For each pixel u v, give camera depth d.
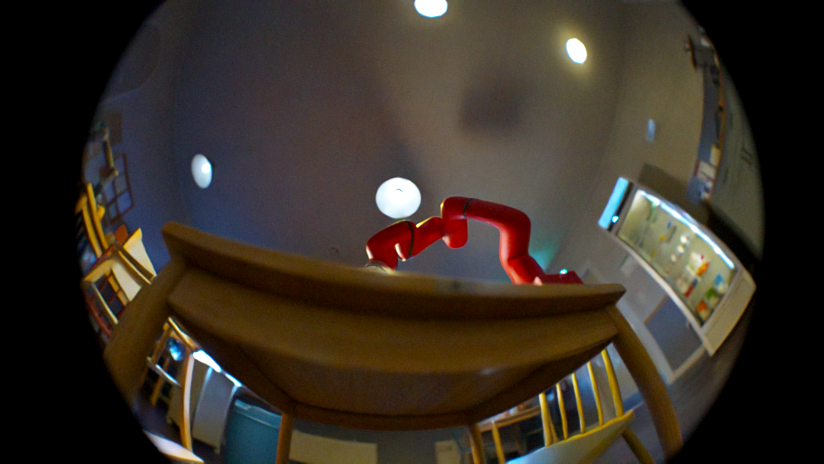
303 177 2.032
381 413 0.522
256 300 0.163
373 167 2.065
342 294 0.184
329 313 0.184
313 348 0.146
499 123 1.914
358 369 0.143
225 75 1.246
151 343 0.056
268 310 0.160
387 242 0.562
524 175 2.227
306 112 1.694
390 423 0.517
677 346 0.651
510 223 0.462
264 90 1.482
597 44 1.303
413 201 1.494
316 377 0.311
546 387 0.339
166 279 0.109
